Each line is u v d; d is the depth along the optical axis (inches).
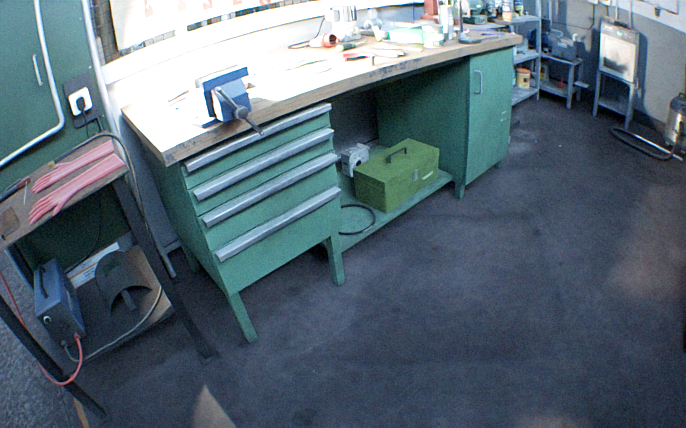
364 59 51.34
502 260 64.87
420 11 88.95
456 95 68.18
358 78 45.32
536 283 59.15
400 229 75.16
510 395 43.64
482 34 66.25
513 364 47.62
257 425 44.69
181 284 68.30
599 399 38.53
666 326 43.71
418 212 78.90
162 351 55.46
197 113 38.62
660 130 103.23
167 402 47.40
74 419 42.35
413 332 55.38
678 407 30.81
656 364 38.93
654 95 98.99
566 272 59.76
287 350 55.02
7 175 39.60
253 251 47.97
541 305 55.17
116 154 39.22
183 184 38.70
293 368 52.29
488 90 69.70
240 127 37.93
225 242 44.52
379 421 44.06
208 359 53.95
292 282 66.61
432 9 77.50
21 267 42.75
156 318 45.75
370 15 78.83
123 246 64.29
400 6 83.97
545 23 116.24
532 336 50.78
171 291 45.40
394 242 72.30
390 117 85.56
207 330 58.99
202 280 68.81
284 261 52.30
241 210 44.26
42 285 38.51
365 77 45.97
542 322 52.44
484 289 60.15
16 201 34.78
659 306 47.60
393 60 49.75
